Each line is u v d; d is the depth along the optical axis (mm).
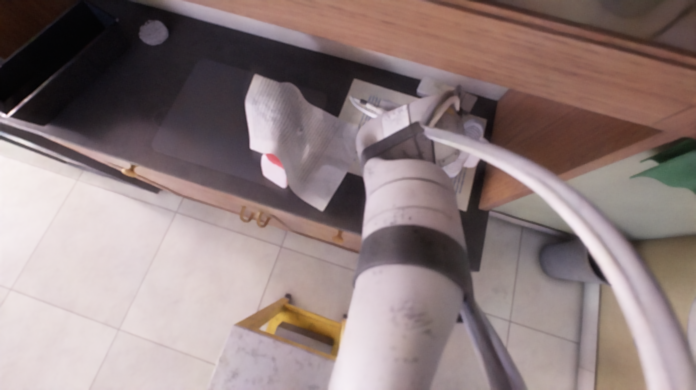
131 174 698
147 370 1221
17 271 1326
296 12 225
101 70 643
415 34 210
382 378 103
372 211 185
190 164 592
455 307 136
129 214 1412
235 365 628
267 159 535
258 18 243
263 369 627
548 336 1286
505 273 1362
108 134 608
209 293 1314
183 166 590
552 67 200
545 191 139
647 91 195
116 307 1290
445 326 125
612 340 1150
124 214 1412
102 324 1269
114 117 620
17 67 588
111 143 602
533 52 194
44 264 1338
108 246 1366
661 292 90
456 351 1263
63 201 1425
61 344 1243
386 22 208
